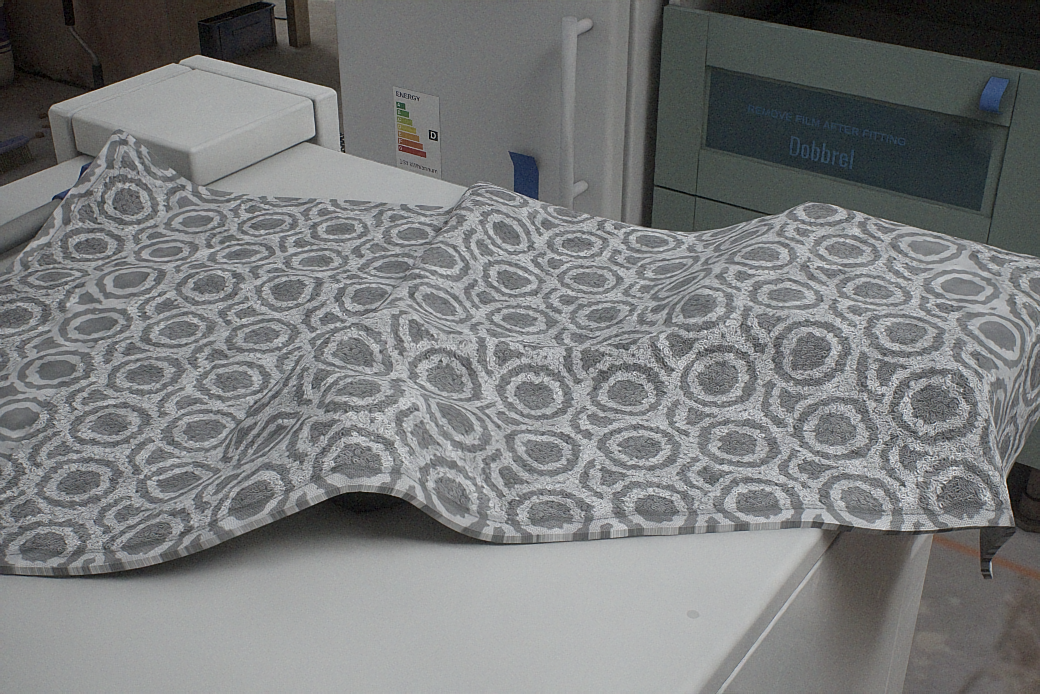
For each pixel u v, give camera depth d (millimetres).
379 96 2228
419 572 534
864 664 709
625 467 586
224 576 532
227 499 536
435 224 811
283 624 507
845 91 1843
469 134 2149
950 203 1828
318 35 4240
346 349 604
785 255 702
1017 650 1810
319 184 875
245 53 4072
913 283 678
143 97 933
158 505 556
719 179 2020
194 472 583
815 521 557
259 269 747
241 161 889
